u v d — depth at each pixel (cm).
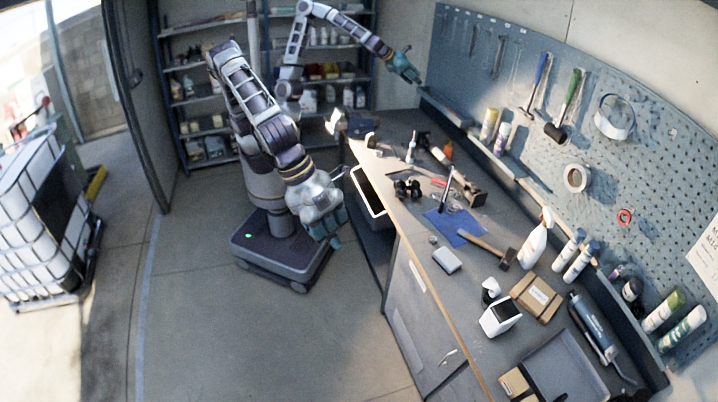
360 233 222.8
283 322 183.8
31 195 118.1
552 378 76.0
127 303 175.4
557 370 78.0
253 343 169.9
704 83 40.7
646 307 71.3
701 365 41.1
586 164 98.1
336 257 228.0
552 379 75.7
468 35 150.4
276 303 194.2
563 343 85.7
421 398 148.4
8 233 102.1
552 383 74.5
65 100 297.5
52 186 144.2
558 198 116.2
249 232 204.2
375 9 244.2
